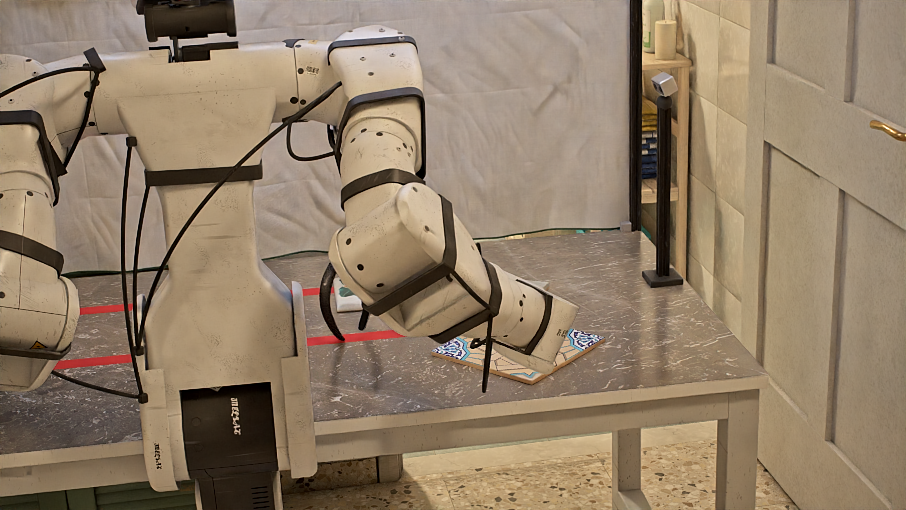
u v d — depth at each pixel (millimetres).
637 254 2624
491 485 3396
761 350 3389
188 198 1724
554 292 2455
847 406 2931
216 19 1711
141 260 2649
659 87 2350
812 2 2904
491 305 1566
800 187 3060
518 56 2633
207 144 1713
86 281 2610
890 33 2582
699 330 2267
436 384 2113
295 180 2659
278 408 1793
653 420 2104
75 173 2590
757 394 2116
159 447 1761
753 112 3250
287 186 2655
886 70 2612
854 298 2846
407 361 2199
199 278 1748
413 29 2585
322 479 3399
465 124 2659
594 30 2639
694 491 3327
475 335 1634
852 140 2752
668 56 3977
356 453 2047
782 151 3104
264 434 1788
